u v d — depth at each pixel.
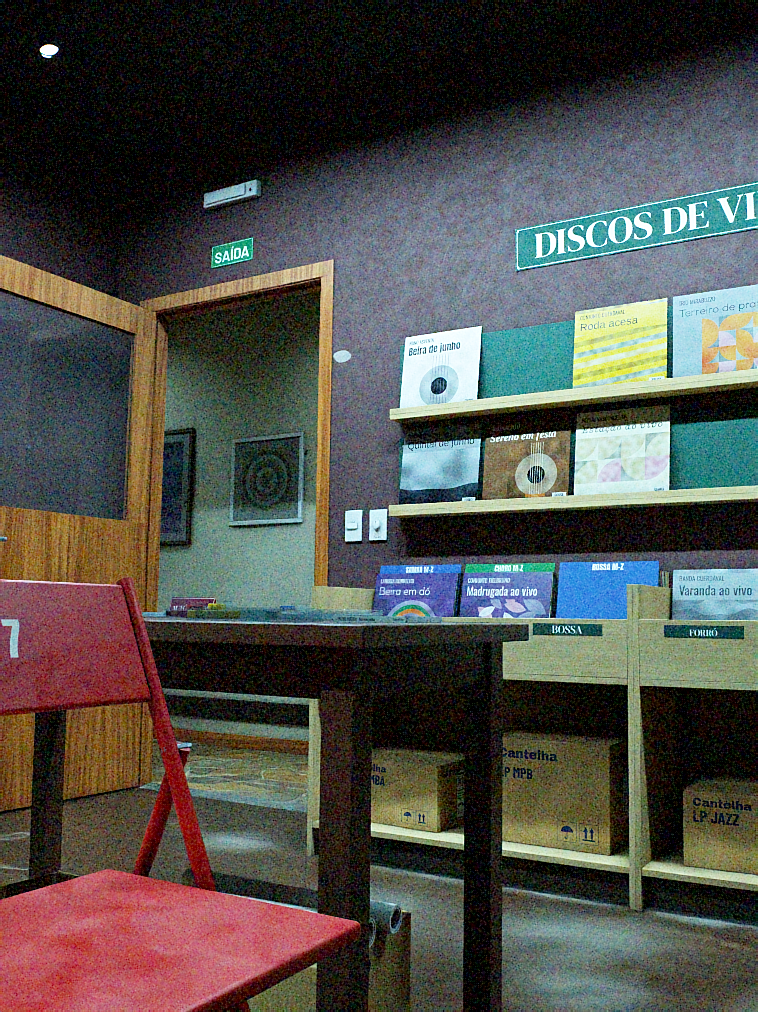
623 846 2.666
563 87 3.367
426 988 1.901
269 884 1.587
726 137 3.051
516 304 3.374
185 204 4.264
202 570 5.572
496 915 1.557
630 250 3.175
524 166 3.414
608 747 2.593
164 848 3.009
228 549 5.489
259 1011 1.357
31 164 4.037
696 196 3.079
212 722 5.418
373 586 3.553
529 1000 1.844
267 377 5.475
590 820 2.598
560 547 3.197
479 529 3.356
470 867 1.564
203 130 4.168
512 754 2.737
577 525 3.175
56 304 3.797
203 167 4.231
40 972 0.783
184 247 4.238
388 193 3.705
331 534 3.673
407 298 3.609
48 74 3.725
